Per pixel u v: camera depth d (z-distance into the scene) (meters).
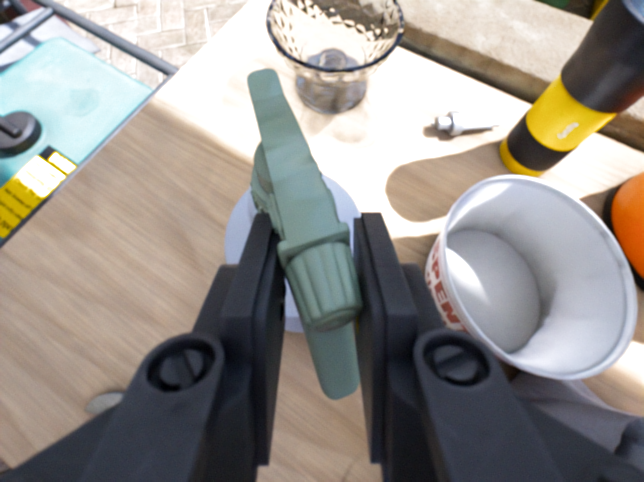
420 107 0.408
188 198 0.350
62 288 0.308
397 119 0.400
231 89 0.417
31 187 0.701
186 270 0.316
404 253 0.326
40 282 0.310
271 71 0.136
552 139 0.308
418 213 0.345
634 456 0.221
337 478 0.249
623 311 0.227
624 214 0.316
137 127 0.390
